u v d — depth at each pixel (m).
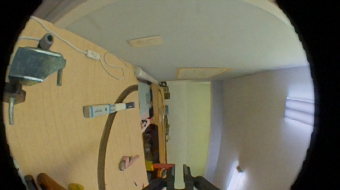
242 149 1.227
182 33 0.313
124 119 0.568
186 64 0.757
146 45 0.396
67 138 0.210
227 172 1.570
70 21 0.148
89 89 0.311
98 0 0.121
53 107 0.175
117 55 0.482
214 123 2.091
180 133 3.039
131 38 0.331
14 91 0.053
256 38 0.243
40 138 0.129
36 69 0.097
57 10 0.129
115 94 0.484
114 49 0.404
